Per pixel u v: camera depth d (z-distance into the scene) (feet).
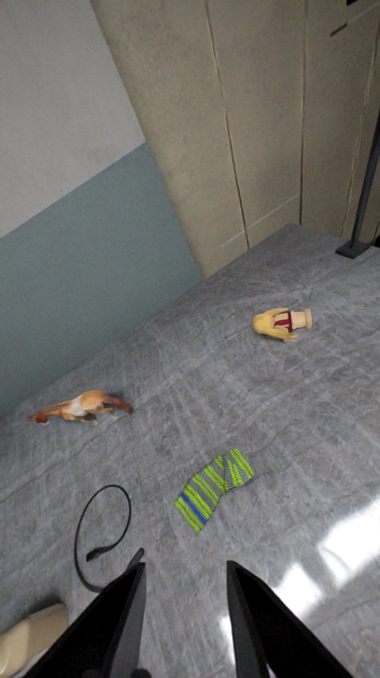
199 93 1.985
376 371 1.373
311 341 1.654
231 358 1.840
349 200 3.559
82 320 2.523
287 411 1.436
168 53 1.756
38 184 1.674
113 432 1.865
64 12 1.278
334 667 0.175
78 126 1.579
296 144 2.650
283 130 2.488
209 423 1.590
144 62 1.731
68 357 2.749
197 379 1.849
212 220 2.784
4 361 2.422
